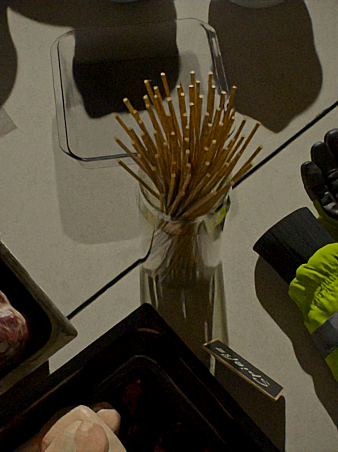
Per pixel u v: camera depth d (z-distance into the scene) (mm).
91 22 1109
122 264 942
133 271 938
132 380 876
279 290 927
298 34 1099
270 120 1035
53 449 772
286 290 927
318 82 1062
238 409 799
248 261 944
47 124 1032
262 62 1077
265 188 989
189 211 737
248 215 971
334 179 942
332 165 945
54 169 1001
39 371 883
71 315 917
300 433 852
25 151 1013
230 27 1105
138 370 881
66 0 1128
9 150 1014
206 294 925
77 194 985
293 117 1037
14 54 1084
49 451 772
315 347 895
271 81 1063
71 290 927
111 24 1108
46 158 1009
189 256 893
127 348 863
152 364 882
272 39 1095
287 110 1042
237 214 972
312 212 973
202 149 703
